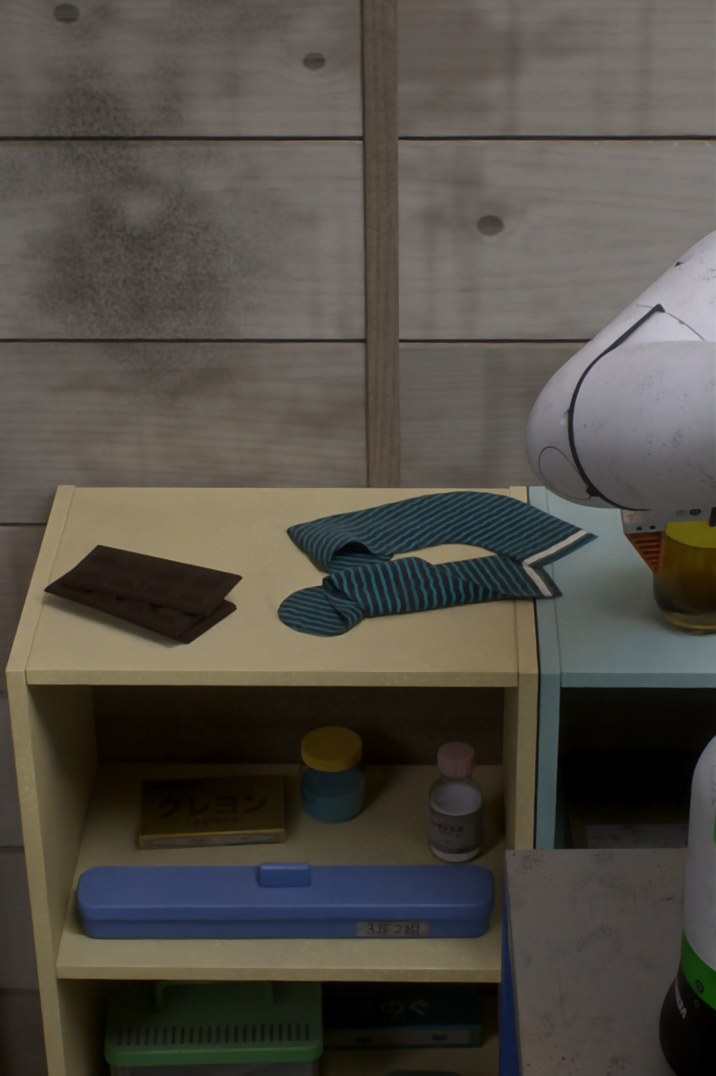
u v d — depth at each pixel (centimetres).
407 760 219.6
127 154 190.2
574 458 145.9
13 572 211.3
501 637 183.8
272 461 204.9
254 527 199.0
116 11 184.7
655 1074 152.3
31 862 190.0
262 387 201.2
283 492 204.2
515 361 199.4
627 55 185.5
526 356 199.1
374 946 197.4
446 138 190.4
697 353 139.0
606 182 190.9
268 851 208.7
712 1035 150.1
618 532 197.7
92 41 186.0
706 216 192.2
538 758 183.7
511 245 194.0
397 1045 226.9
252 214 193.1
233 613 187.3
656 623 185.3
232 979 196.1
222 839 208.8
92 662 181.4
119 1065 210.4
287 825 211.9
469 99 187.6
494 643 183.1
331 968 195.2
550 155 189.9
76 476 206.1
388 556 194.3
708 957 146.7
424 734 218.0
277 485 206.1
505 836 210.4
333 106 188.2
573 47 185.3
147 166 191.2
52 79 187.7
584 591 189.6
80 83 187.8
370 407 201.5
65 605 188.6
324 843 209.6
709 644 182.6
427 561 193.9
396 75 186.5
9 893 230.2
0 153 191.0
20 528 209.2
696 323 148.2
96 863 207.5
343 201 192.4
